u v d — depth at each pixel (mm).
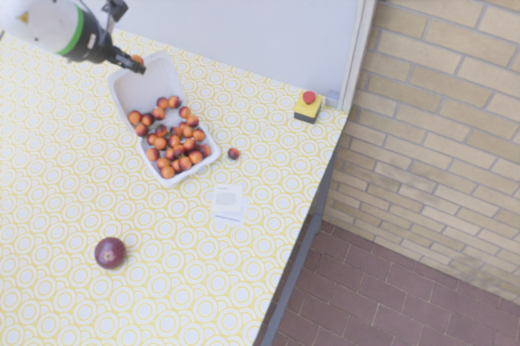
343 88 1187
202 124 1257
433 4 963
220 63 1398
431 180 1438
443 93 1142
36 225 1089
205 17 1274
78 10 743
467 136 1214
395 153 1420
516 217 1367
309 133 1224
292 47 1208
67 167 1188
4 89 1373
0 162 1207
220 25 1271
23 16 642
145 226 1077
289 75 1301
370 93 1268
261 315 945
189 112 1206
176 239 1054
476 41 978
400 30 1059
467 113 1152
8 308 969
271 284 982
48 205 1121
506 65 984
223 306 959
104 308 966
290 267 1909
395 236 1830
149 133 1202
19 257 1041
